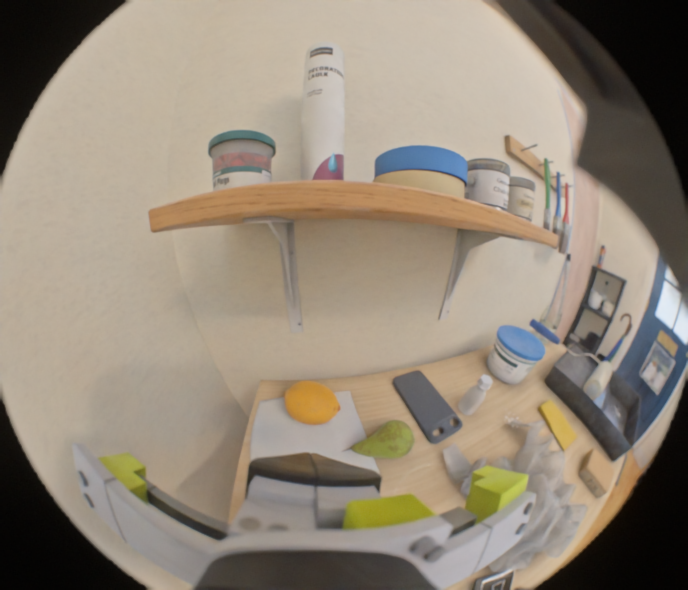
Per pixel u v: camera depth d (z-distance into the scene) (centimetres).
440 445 18.4
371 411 26.2
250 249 23.9
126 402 8.6
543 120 15.3
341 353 33.8
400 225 25.4
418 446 19.0
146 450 7.9
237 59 10.3
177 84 9.0
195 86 10.9
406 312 31.9
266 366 33.1
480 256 29.5
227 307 26.9
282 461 5.1
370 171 21.8
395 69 14.4
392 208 10.2
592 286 51.9
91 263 6.7
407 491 12.7
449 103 17.2
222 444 25.1
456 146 20.7
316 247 25.2
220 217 9.1
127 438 6.2
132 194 11.1
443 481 12.8
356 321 31.2
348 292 28.7
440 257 28.4
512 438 14.7
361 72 14.7
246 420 39.4
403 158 12.1
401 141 20.2
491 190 14.3
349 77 15.1
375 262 27.3
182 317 23.4
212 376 29.5
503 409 20.7
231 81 12.4
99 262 7.8
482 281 32.0
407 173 12.4
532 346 23.8
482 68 11.8
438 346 37.5
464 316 35.1
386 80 15.5
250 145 12.3
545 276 36.4
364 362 35.7
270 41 9.6
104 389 6.1
